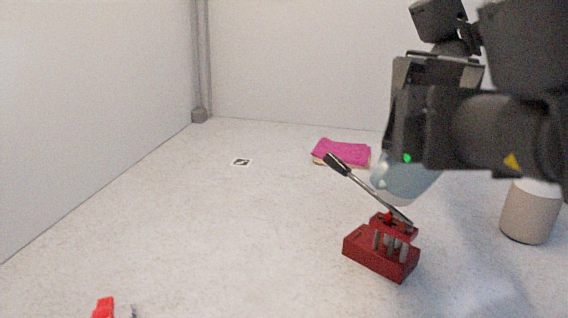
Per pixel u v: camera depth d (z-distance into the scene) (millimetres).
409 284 493
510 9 202
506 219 591
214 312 438
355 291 479
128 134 780
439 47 531
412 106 313
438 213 665
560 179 217
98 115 675
